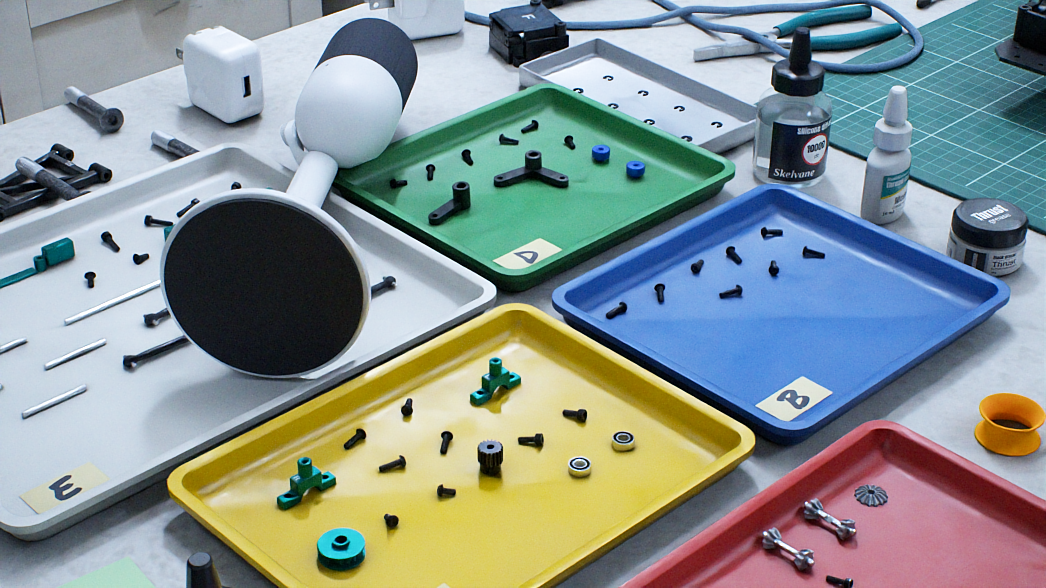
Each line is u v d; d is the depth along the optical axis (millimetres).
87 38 2406
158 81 1061
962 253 864
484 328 796
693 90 1036
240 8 2575
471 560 672
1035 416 743
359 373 774
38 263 855
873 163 892
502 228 897
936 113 1019
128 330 812
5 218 912
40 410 756
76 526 695
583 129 997
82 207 894
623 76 1063
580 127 999
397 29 971
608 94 1040
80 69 2419
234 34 1005
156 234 890
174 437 740
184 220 741
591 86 1050
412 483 713
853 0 1147
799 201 901
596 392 770
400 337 784
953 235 868
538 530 688
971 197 930
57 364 786
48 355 794
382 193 929
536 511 698
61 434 742
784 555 675
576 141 984
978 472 700
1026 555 676
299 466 697
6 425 747
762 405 761
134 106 1030
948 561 672
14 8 2297
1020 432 731
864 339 808
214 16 2546
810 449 741
